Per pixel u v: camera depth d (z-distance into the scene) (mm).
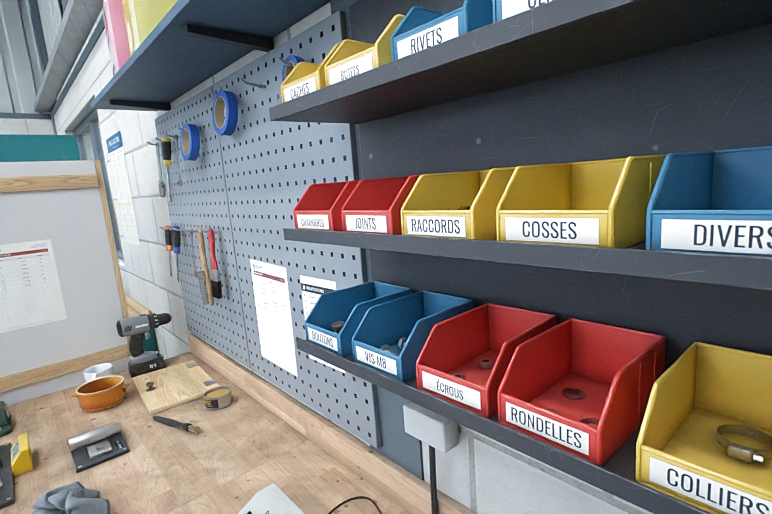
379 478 941
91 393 1385
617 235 351
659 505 339
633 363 412
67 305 1608
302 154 956
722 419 433
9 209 1481
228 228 1340
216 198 1372
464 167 641
